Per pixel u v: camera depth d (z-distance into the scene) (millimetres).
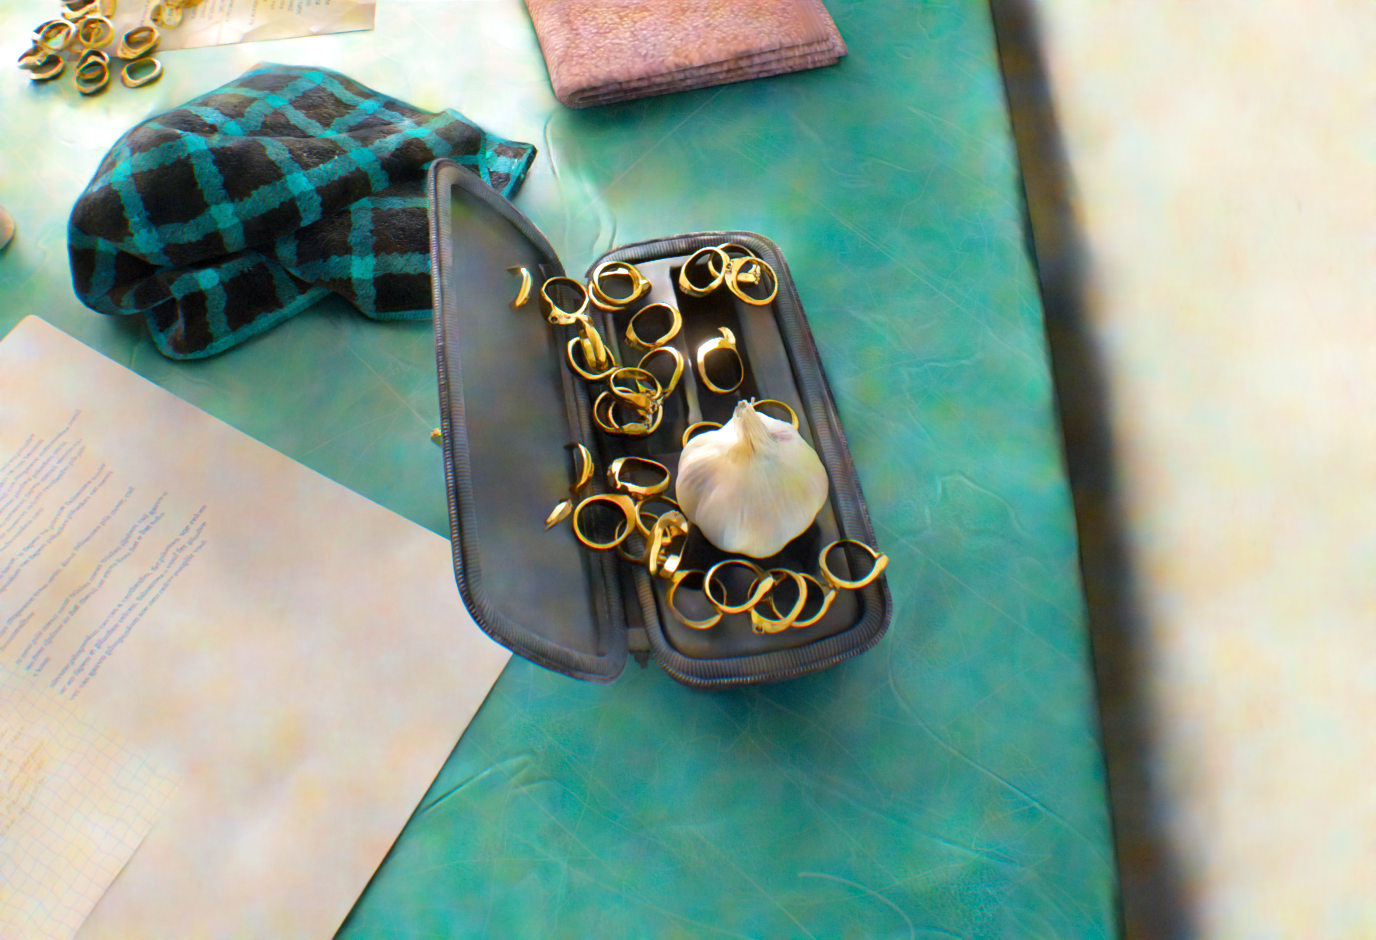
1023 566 431
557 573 377
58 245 543
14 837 348
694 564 428
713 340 468
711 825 365
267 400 482
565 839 361
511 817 365
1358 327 301
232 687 390
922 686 399
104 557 427
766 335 471
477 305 424
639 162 581
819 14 637
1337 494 304
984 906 345
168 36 654
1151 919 396
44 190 569
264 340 504
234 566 427
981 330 510
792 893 349
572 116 604
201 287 491
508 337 432
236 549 432
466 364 397
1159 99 476
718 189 568
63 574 420
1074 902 345
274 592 420
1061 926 339
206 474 456
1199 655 387
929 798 370
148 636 403
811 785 374
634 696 396
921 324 512
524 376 427
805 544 422
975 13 669
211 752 373
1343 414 305
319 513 445
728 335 479
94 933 329
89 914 333
